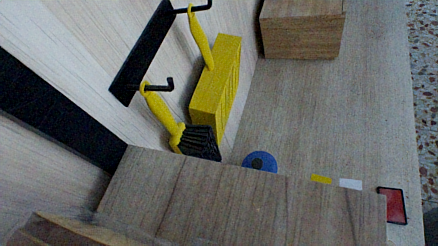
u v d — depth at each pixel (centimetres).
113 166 29.7
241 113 85.0
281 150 74.5
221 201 24.0
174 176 27.0
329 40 78.8
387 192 59.5
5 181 21.5
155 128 40.7
